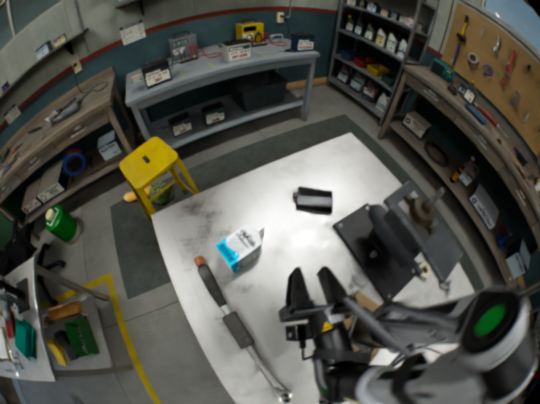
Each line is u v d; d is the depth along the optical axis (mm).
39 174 1435
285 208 591
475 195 1268
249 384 347
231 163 1828
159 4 1066
